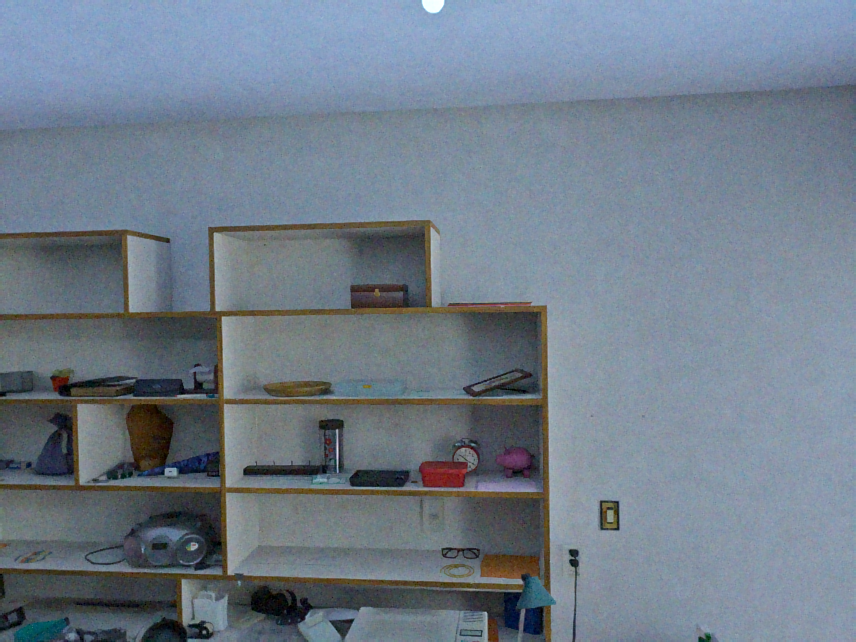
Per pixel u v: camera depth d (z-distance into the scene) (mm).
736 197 2238
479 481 2198
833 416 2220
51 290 2533
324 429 2325
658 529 2297
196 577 2201
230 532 2212
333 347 2408
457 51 1838
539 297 2325
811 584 2242
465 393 2202
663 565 2298
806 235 2215
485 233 2341
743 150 2232
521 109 2315
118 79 2017
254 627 2287
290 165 2418
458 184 2348
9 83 2040
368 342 2392
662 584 2300
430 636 1927
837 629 2236
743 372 2250
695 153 2250
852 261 2201
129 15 1587
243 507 2322
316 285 2409
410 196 2369
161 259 2414
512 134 2321
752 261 2238
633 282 2285
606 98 2274
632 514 2306
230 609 2429
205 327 2464
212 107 2304
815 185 2208
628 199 2280
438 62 1917
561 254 2312
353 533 2417
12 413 2565
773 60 1948
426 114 2355
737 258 2243
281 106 2304
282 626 2290
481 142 2334
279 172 2424
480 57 1884
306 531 2438
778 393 2239
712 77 2084
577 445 2322
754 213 2233
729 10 1613
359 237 2377
